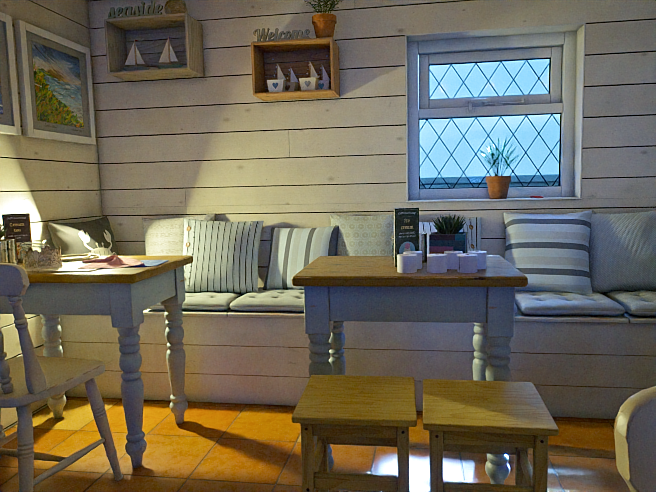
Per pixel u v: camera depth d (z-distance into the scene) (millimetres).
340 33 2884
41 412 2657
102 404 1953
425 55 2985
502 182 2836
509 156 2835
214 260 2847
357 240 2844
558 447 2186
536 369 2457
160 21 2893
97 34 3095
